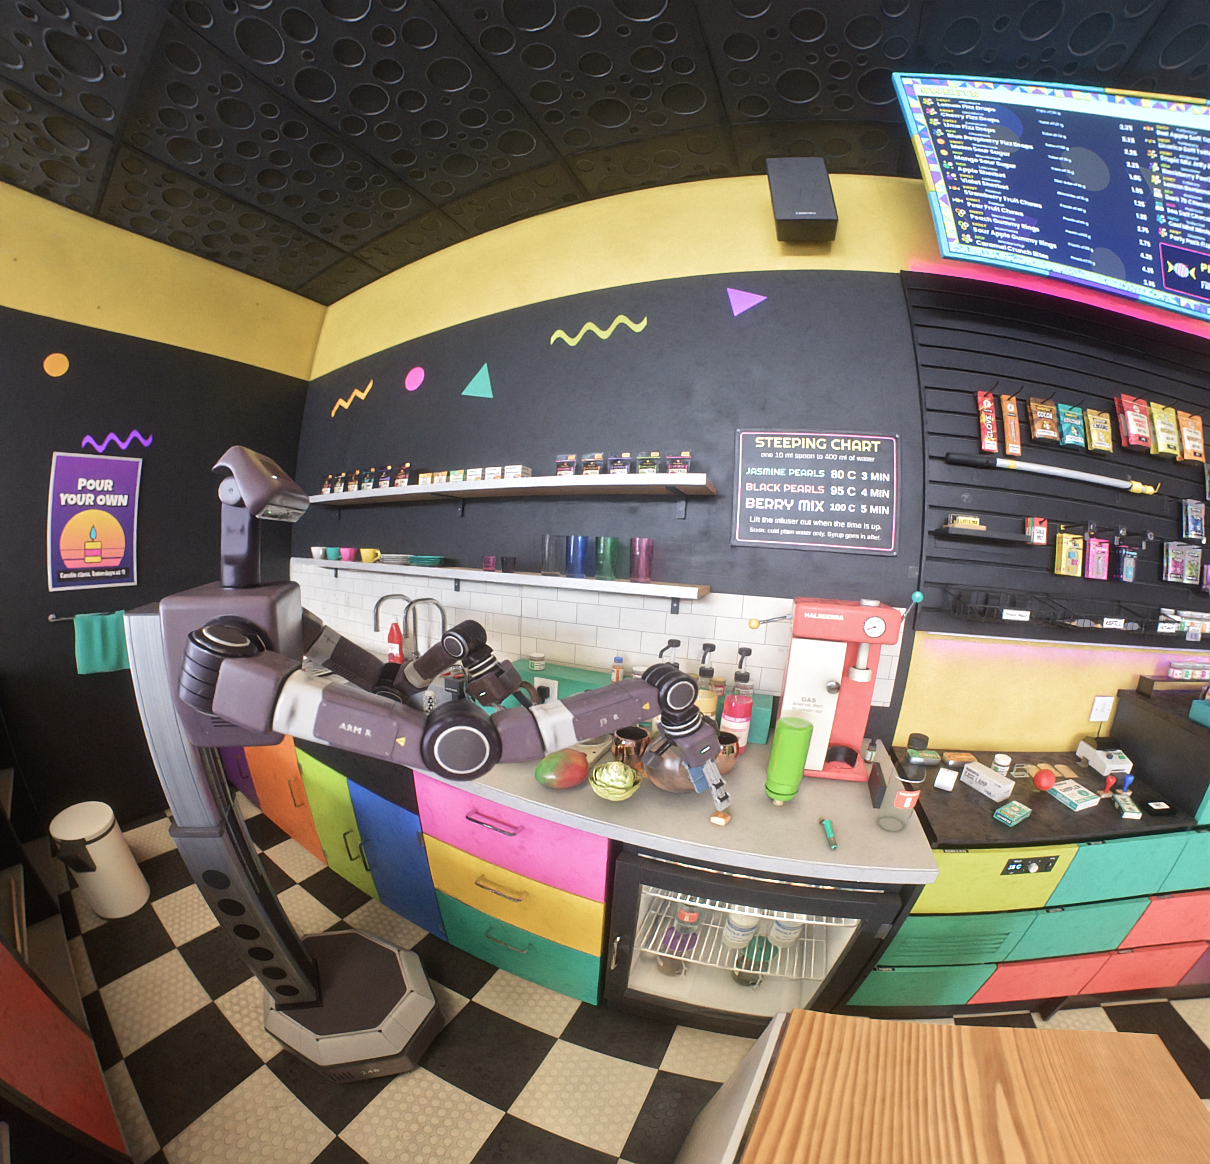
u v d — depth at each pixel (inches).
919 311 35.94
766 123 29.59
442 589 63.12
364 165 34.76
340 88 19.51
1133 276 15.61
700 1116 16.01
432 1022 25.22
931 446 37.80
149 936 22.40
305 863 50.39
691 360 47.37
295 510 23.67
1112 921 15.42
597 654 54.31
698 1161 8.15
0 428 20.22
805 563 44.78
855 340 40.08
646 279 48.28
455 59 19.52
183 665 13.46
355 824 42.57
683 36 17.60
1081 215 15.62
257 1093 11.60
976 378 34.63
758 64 20.14
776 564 45.96
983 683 37.73
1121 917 15.02
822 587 44.27
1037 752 34.41
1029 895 20.11
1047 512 33.03
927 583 39.77
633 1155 13.60
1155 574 26.66
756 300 43.61
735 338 45.17
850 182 35.86
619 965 30.52
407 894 40.73
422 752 18.02
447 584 62.66
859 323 39.57
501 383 57.32
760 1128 7.18
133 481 44.91
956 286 33.38
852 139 28.67
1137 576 28.00
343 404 71.57
